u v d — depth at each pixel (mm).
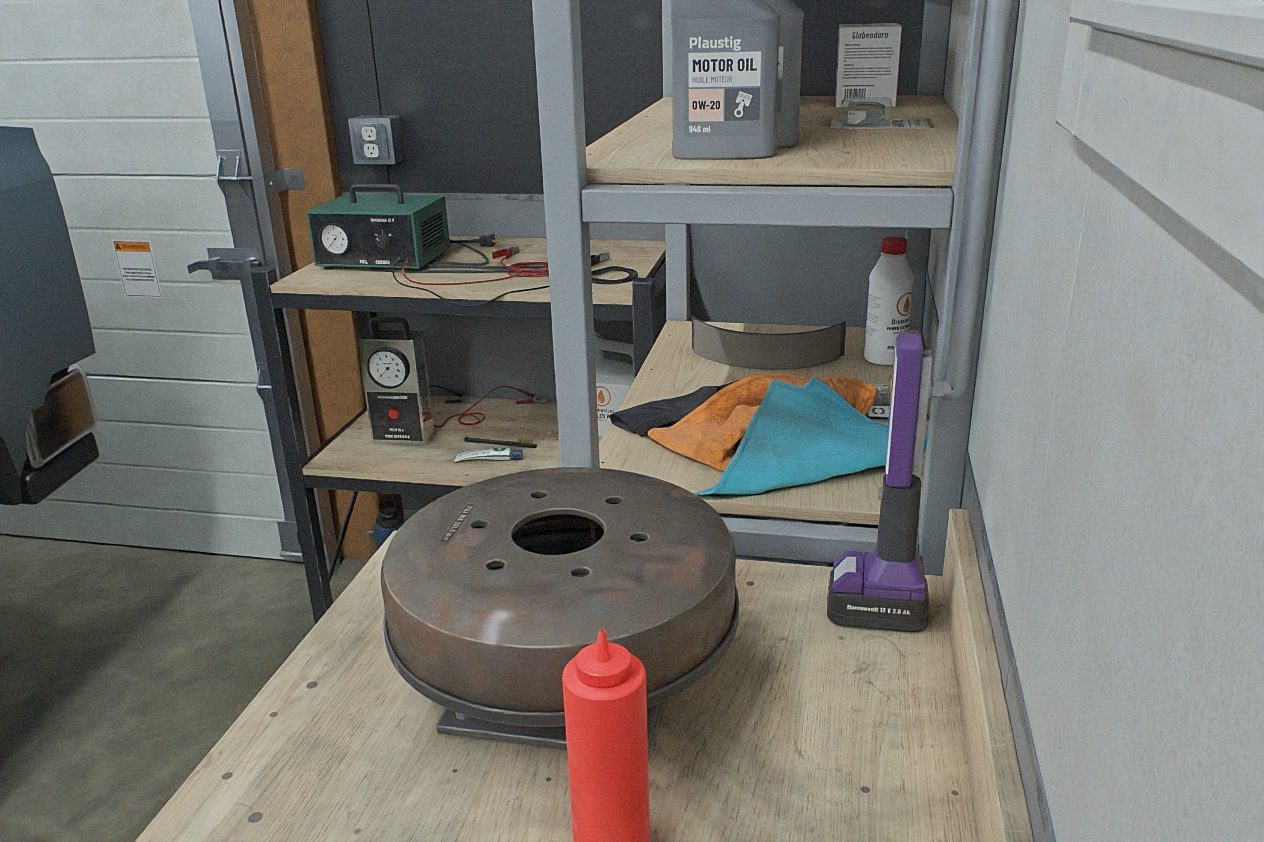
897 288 1512
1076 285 605
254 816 774
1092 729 514
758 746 829
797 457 1224
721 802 774
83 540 2978
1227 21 311
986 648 810
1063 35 686
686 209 1011
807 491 1191
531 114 2297
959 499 1071
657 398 1468
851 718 857
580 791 687
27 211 1946
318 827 762
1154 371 447
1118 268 515
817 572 1067
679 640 764
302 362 2568
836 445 1239
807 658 933
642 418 1369
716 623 801
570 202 1029
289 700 899
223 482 2786
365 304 2063
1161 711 412
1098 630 513
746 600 1023
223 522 2842
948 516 1081
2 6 2361
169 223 2497
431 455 2299
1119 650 475
